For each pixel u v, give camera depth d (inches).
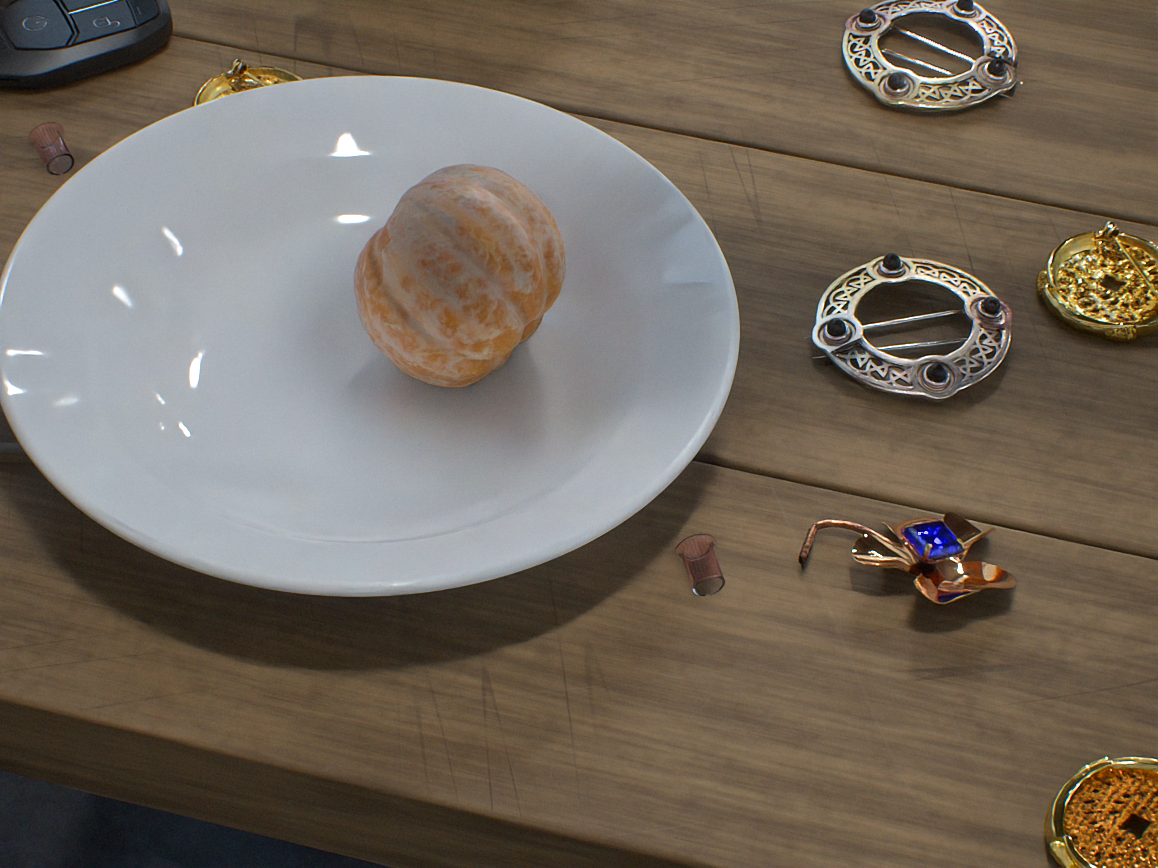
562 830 32.08
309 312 37.11
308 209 37.96
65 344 35.31
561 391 36.13
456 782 32.48
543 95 40.66
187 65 41.03
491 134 38.12
